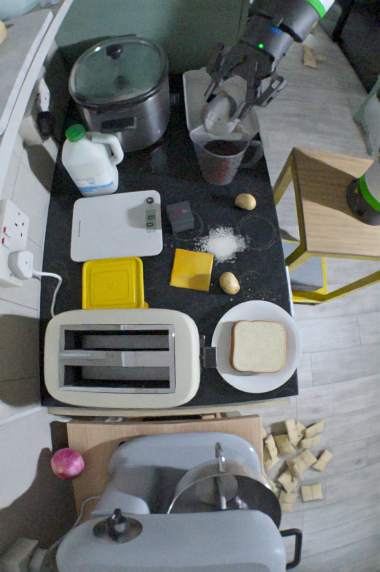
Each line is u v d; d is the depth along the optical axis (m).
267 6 0.273
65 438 0.676
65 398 0.399
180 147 0.719
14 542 0.345
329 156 0.754
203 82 0.780
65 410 0.606
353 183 0.700
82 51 0.668
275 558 0.237
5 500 0.368
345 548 1.176
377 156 0.567
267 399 0.576
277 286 0.633
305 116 1.866
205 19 0.601
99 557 0.238
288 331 0.595
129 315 0.428
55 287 0.633
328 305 1.538
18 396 0.485
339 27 1.946
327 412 1.400
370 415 1.386
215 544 0.259
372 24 1.503
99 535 0.274
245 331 0.578
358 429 1.370
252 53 0.349
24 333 0.541
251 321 0.583
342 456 1.336
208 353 0.442
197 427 0.591
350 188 0.704
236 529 0.287
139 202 0.661
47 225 0.670
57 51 0.633
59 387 0.402
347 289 1.154
